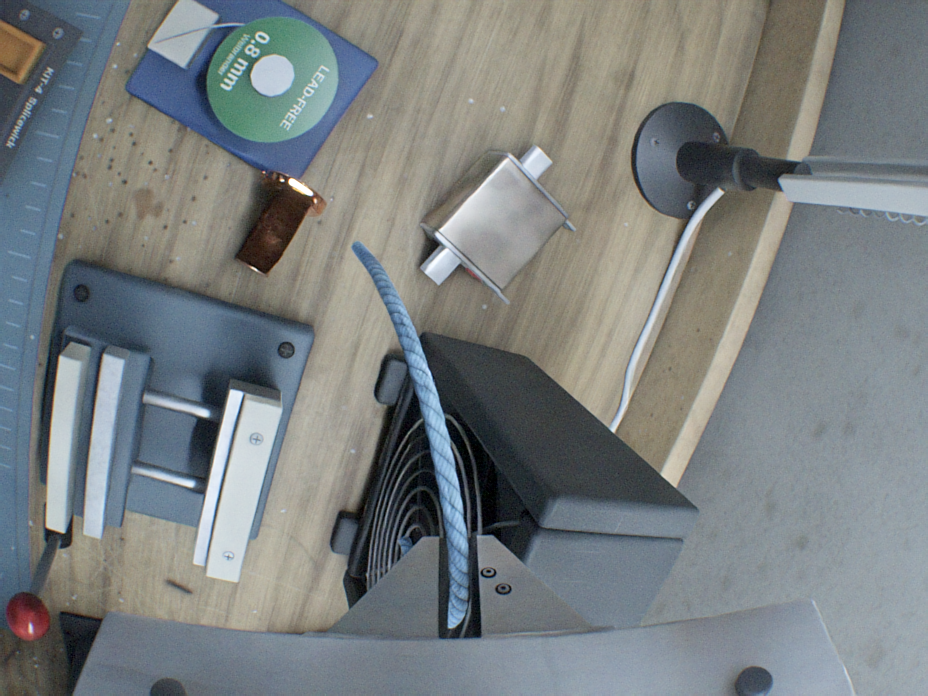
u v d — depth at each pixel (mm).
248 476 244
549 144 312
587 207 329
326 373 318
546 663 85
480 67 290
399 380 317
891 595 200
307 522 341
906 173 187
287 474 329
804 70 285
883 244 252
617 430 377
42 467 273
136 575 322
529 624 120
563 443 214
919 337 224
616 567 186
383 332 319
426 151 297
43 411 269
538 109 304
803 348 291
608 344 359
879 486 226
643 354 368
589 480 188
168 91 246
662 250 350
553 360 352
